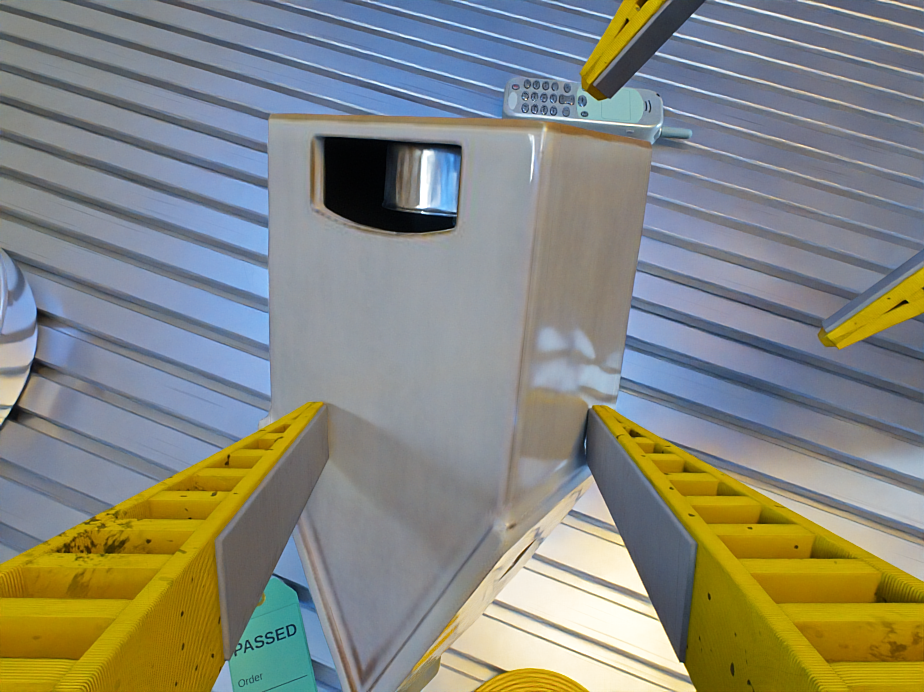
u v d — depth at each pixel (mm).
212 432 412
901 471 398
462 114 537
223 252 475
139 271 452
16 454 390
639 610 369
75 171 492
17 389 396
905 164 513
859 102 544
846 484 393
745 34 588
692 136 522
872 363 431
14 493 380
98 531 88
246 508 98
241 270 454
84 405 406
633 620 356
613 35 142
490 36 576
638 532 114
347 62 552
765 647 69
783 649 65
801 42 577
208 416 404
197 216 475
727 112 535
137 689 66
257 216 481
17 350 394
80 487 382
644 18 138
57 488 393
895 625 70
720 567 81
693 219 483
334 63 551
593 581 376
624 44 141
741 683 74
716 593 82
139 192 484
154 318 436
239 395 424
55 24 578
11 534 380
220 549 88
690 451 404
